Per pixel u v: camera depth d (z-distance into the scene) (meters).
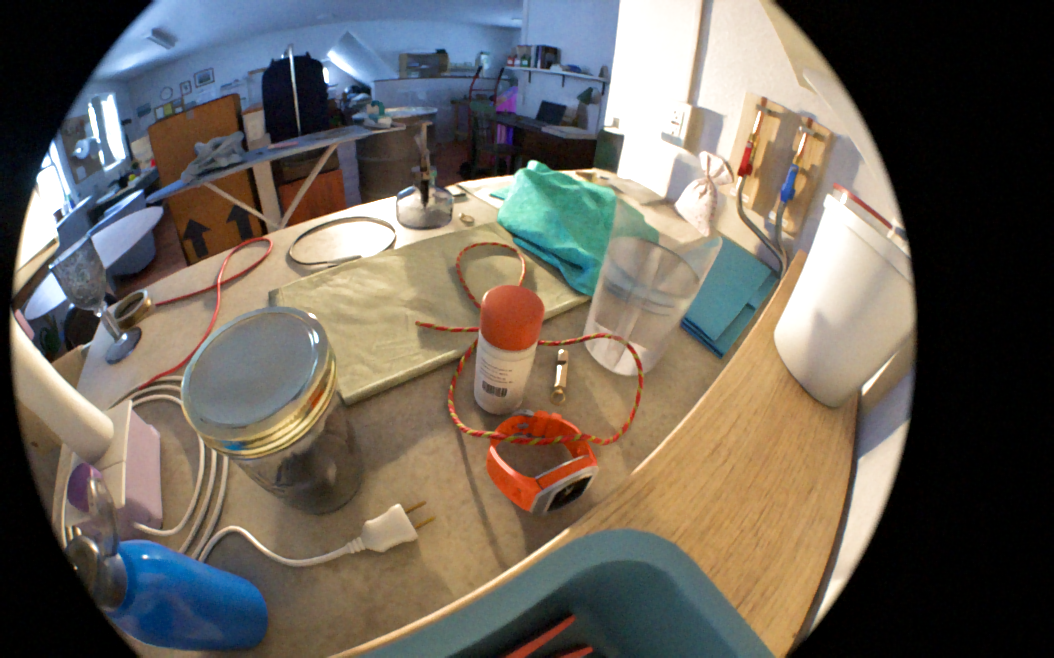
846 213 0.120
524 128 2.253
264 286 0.399
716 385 0.197
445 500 0.222
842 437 0.149
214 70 3.321
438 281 0.397
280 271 0.424
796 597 0.081
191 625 0.078
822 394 0.171
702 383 0.300
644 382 0.302
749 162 0.470
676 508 0.137
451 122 4.659
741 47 0.363
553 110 2.313
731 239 0.606
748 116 0.437
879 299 0.105
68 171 1.417
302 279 0.396
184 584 0.088
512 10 3.523
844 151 0.280
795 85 0.308
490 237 0.480
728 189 0.566
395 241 0.479
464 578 0.181
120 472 0.144
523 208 0.495
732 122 0.486
